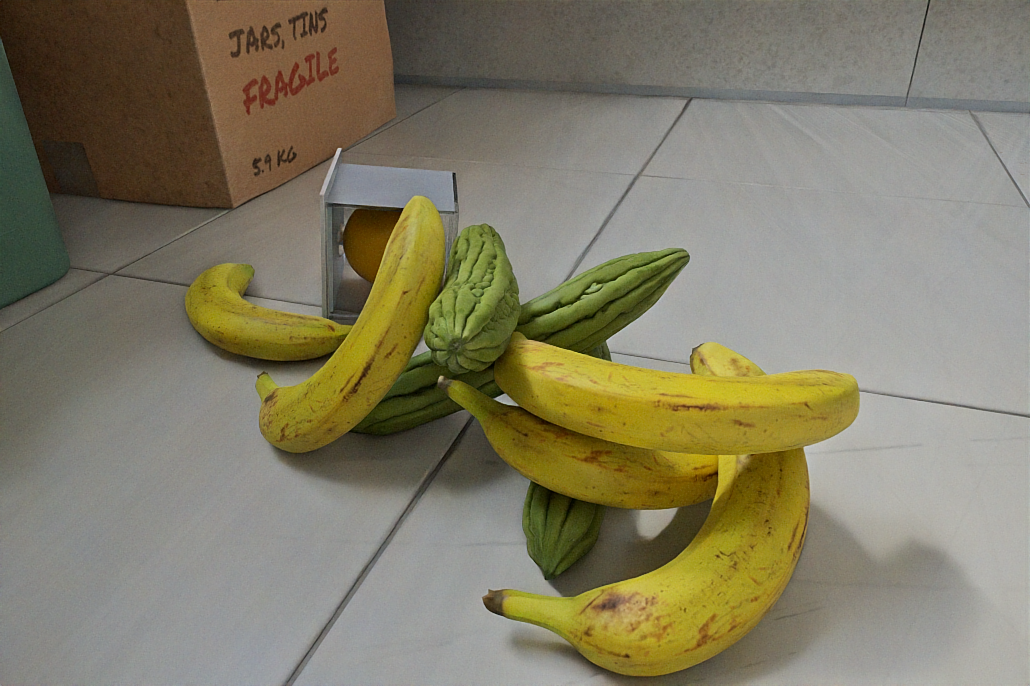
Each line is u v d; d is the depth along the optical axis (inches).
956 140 31.55
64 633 11.07
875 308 19.02
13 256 20.21
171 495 13.63
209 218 26.03
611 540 12.36
